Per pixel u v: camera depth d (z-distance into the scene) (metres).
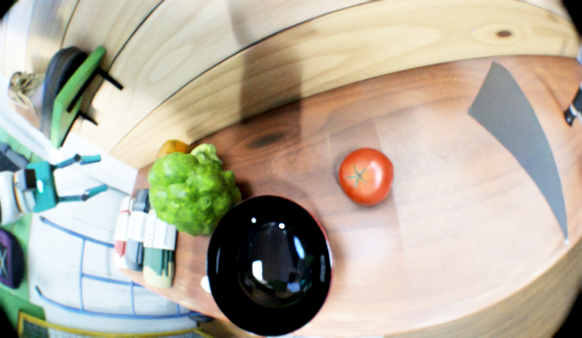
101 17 0.143
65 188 0.539
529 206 0.107
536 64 0.123
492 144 0.166
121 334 0.499
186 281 0.290
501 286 0.095
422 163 0.211
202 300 0.259
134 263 0.332
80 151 0.490
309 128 0.315
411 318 0.140
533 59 0.128
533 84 0.130
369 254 0.197
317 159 0.284
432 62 0.250
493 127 0.170
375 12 0.195
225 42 0.240
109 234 0.732
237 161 0.357
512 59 0.166
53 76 0.118
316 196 0.259
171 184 0.213
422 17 0.184
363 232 0.212
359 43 0.243
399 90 0.268
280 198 0.197
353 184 0.196
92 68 0.186
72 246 0.497
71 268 0.444
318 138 0.299
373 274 0.185
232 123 0.406
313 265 0.201
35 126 0.163
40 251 0.301
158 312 0.811
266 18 0.212
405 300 0.154
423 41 0.219
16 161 0.212
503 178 0.144
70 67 0.140
